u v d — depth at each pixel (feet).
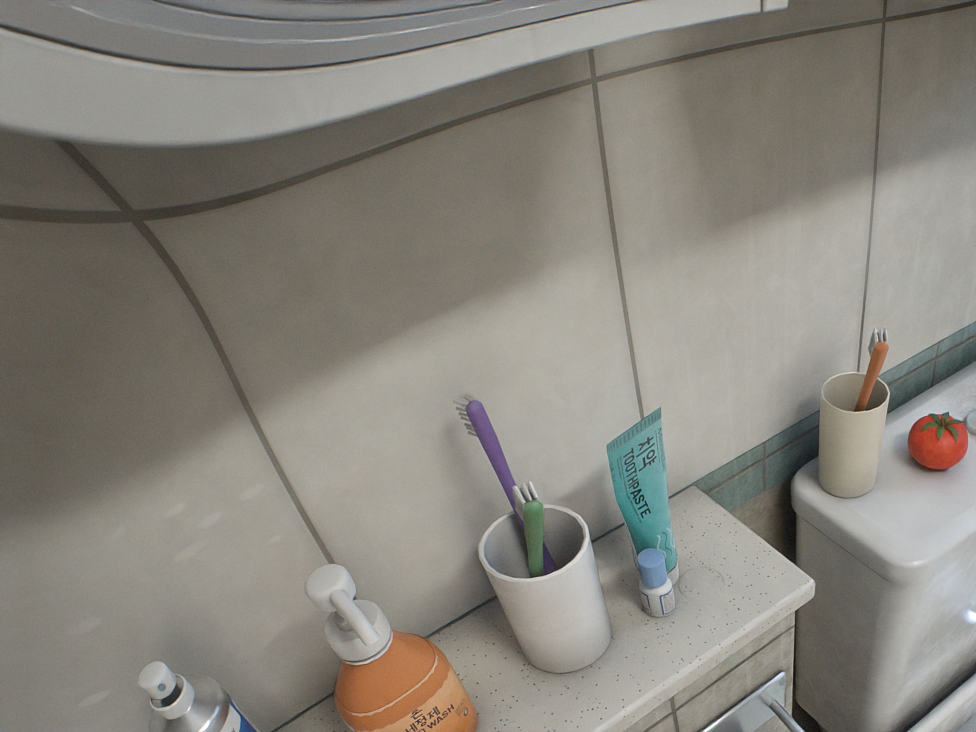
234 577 1.503
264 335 1.266
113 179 1.028
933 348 2.742
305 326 1.313
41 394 1.102
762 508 2.628
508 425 1.757
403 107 1.183
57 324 1.070
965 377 2.826
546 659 1.835
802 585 2.047
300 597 1.647
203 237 1.105
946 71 1.947
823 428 2.288
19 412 1.102
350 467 1.554
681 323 1.917
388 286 1.381
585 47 0.835
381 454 1.586
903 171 2.101
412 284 1.411
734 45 1.515
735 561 2.105
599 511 2.116
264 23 0.693
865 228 2.146
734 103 1.618
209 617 1.508
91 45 0.622
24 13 0.610
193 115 0.655
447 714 1.651
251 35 0.692
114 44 0.625
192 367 1.204
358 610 1.316
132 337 1.120
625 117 1.478
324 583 1.337
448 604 1.953
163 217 1.067
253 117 0.675
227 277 1.160
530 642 1.794
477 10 0.780
